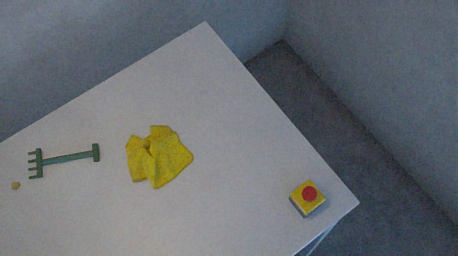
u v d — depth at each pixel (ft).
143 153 4.487
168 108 4.871
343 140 7.649
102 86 4.953
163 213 4.448
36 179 4.548
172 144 4.670
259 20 7.374
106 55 5.653
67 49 5.153
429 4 5.171
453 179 6.576
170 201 4.494
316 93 7.971
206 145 4.722
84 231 4.366
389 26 5.905
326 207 4.505
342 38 6.887
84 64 5.522
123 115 4.829
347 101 7.768
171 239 4.356
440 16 5.137
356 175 7.424
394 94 6.605
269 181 4.592
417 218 7.180
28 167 4.593
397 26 5.785
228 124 4.816
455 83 5.513
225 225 4.417
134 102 4.889
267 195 4.537
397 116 6.840
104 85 4.958
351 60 7.011
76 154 4.595
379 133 7.503
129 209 4.455
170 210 4.460
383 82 6.661
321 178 4.615
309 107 7.866
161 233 4.375
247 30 7.373
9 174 4.561
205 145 4.722
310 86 8.020
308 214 4.415
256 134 4.780
